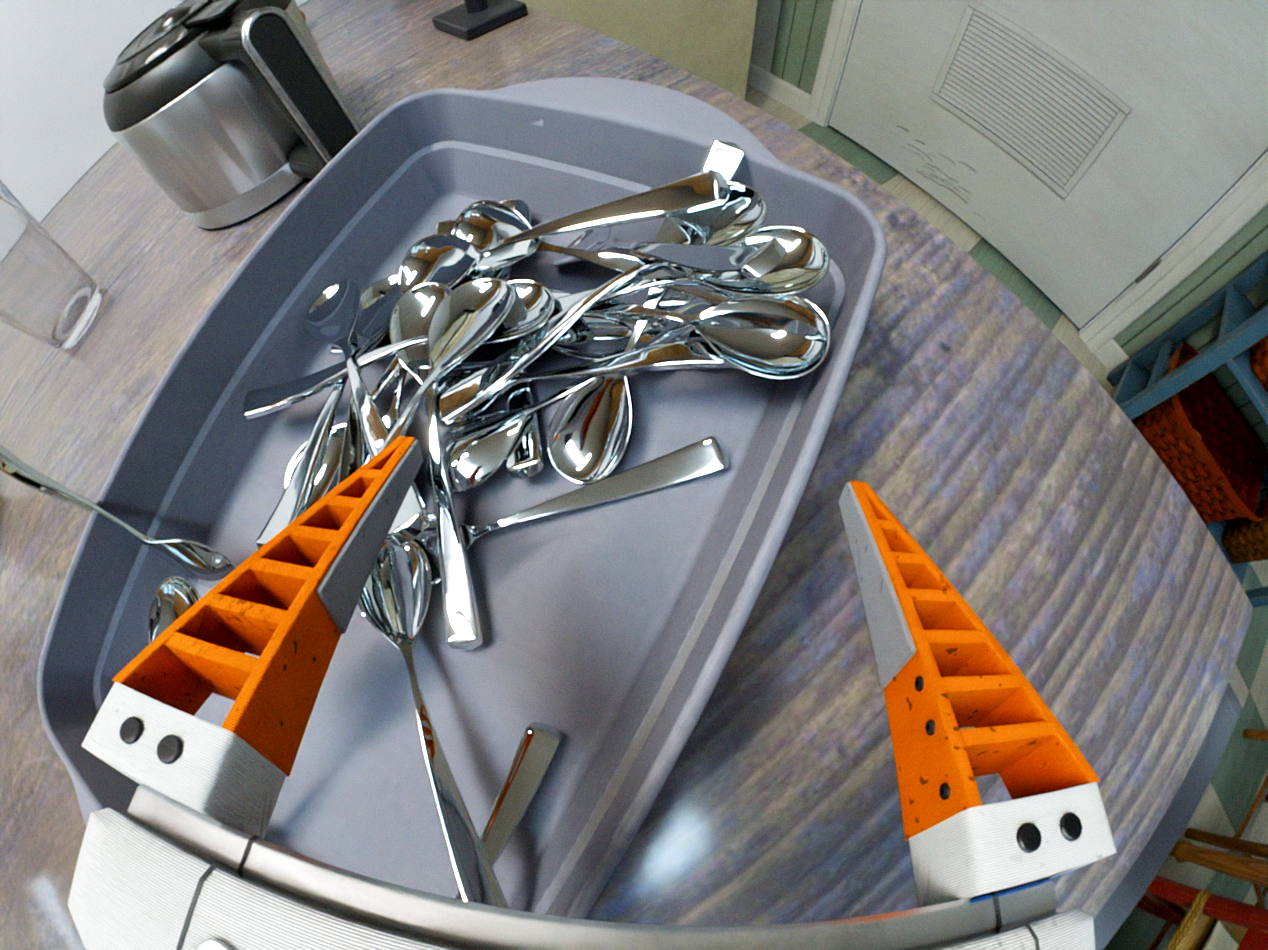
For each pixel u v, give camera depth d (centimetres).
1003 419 20.1
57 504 21.6
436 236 19.5
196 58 15.8
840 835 15.9
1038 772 6.3
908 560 9.1
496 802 15.1
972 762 6.6
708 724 17.5
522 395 19.6
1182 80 42.9
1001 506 19.0
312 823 16.1
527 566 18.7
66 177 32.5
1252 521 66.9
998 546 18.6
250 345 18.8
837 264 18.4
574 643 17.9
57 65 22.5
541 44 30.0
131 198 30.1
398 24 33.5
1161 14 37.0
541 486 19.6
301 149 24.3
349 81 30.7
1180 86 44.2
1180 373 64.0
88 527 14.0
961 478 19.5
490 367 18.5
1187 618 16.7
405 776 16.7
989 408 20.3
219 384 18.1
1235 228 50.9
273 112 21.7
